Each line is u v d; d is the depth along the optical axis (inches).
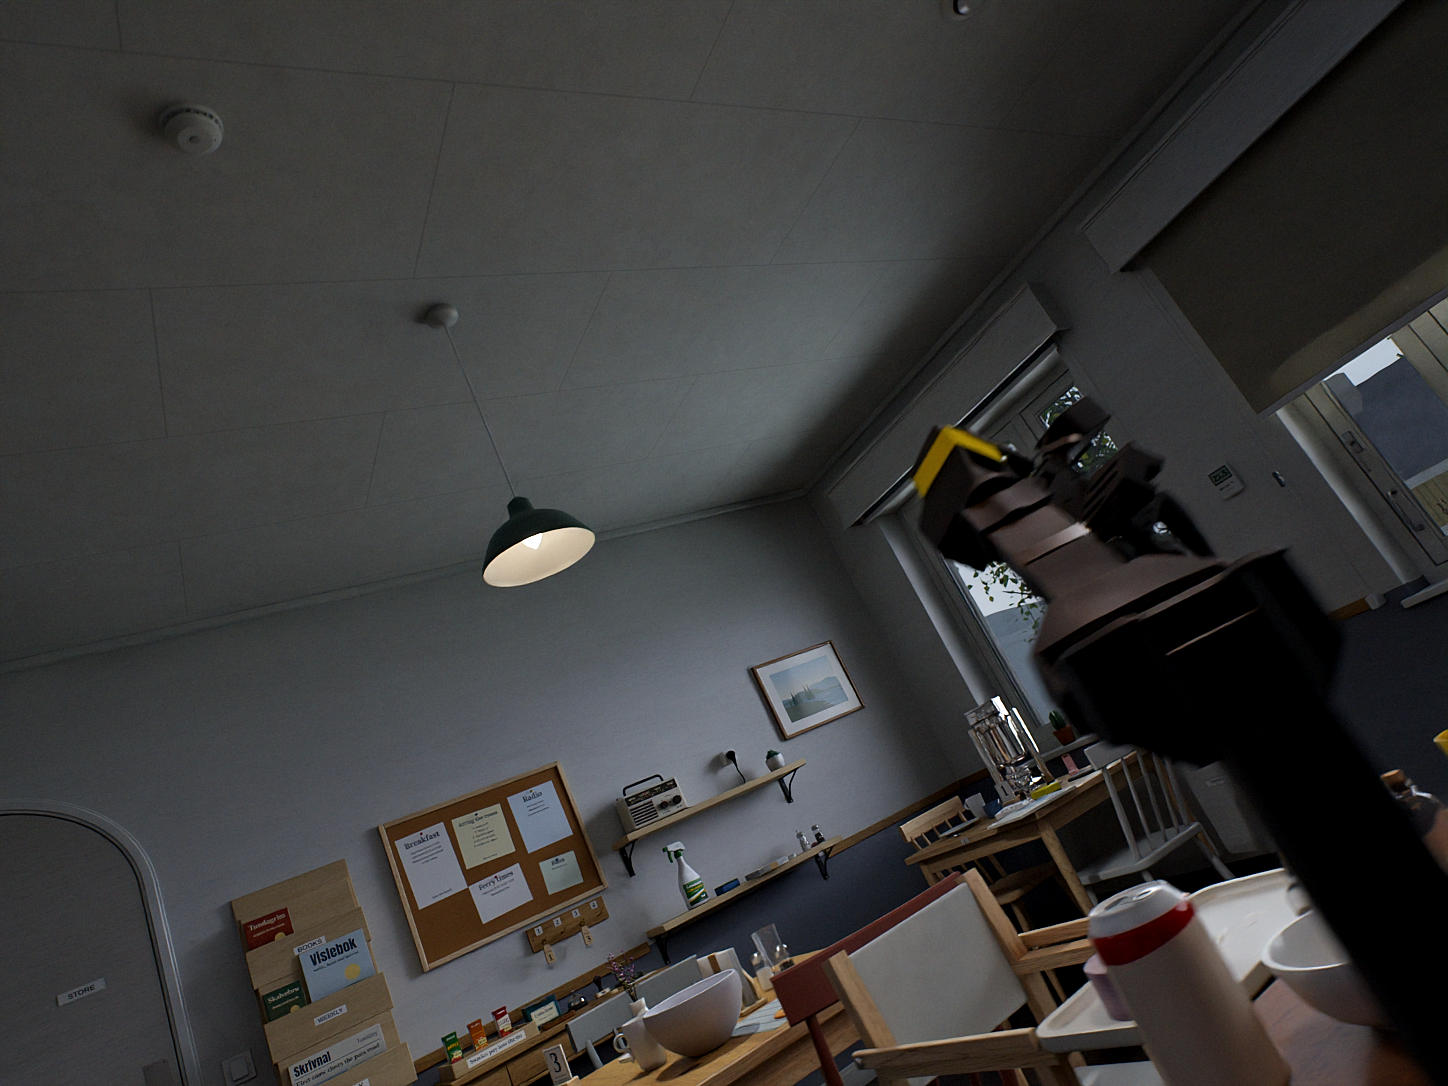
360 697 143.98
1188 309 127.97
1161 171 124.50
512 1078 115.94
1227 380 127.02
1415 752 116.97
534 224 94.86
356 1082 114.14
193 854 124.30
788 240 117.50
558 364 119.70
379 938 128.73
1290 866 12.42
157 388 92.02
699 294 119.59
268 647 141.78
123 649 133.04
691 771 161.85
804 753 173.54
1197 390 130.68
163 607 130.44
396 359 104.38
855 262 129.50
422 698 148.06
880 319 148.67
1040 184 132.64
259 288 86.34
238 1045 116.27
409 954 129.32
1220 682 12.86
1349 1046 25.05
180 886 121.91
